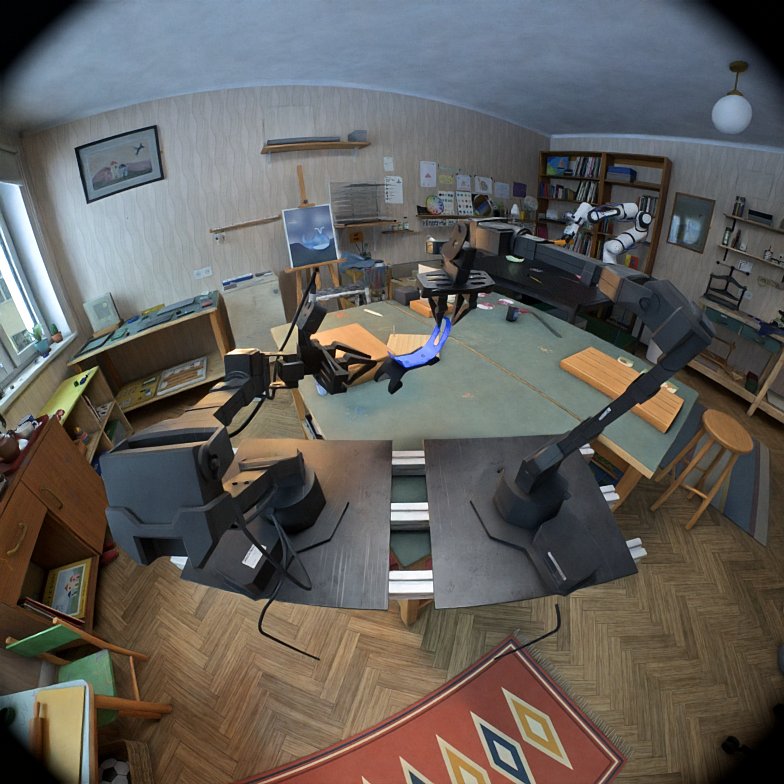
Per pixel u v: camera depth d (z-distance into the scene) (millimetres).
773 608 577
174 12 544
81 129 1009
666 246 2412
